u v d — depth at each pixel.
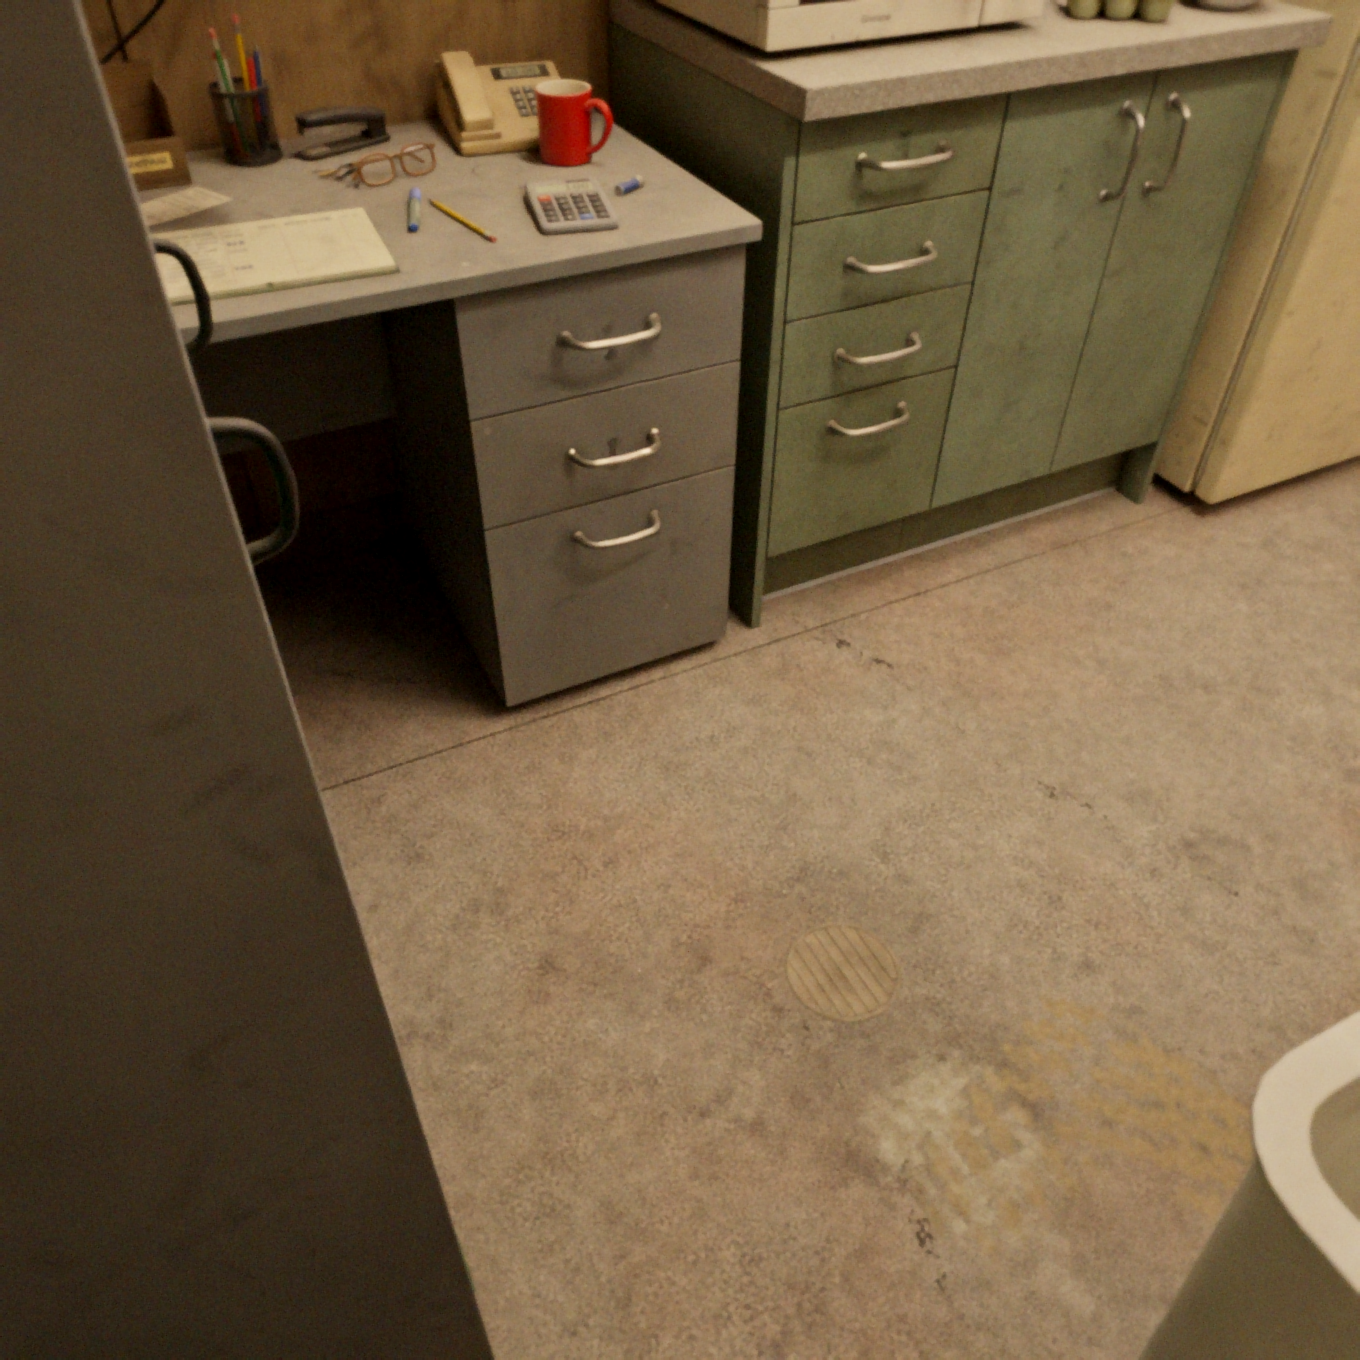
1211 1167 1.295
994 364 1.880
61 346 0.340
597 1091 1.358
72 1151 0.573
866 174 1.540
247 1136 0.635
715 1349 1.151
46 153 0.309
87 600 0.394
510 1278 1.200
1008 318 1.830
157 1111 0.585
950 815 1.690
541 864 1.615
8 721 0.409
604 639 1.818
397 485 2.159
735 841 1.650
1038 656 1.965
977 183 1.635
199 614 0.418
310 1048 0.611
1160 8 1.631
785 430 1.759
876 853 1.635
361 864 1.612
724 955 1.503
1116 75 1.630
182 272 1.293
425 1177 0.757
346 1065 0.636
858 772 1.755
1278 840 1.659
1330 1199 0.419
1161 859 1.631
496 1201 1.260
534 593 1.691
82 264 0.329
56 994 0.502
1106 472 2.316
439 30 1.710
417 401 1.715
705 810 1.694
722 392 1.620
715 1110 1.342
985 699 1.882
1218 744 1.807
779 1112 1.340
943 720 1.843
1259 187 1.949
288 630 2.001
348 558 2.164
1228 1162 1.299
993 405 1.941
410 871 1.604
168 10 1.542
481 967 1.486
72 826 0.450
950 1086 1.367
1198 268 1.964
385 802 1.700
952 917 1.552
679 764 1.764
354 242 1.364
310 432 1.828
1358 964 1.501
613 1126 1.326
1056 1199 1.267
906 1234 1.237
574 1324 1.167
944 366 1.831
